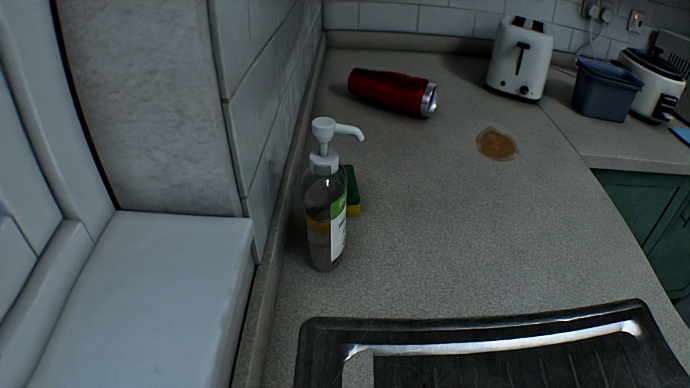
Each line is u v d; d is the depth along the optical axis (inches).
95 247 10.95
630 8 38.42
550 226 20.70
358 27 45.15
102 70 9.08
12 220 7.49
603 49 43.39
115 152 10.97
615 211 21.65
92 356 7.76
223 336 9.08
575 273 17.67
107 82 9.34
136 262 10.59
